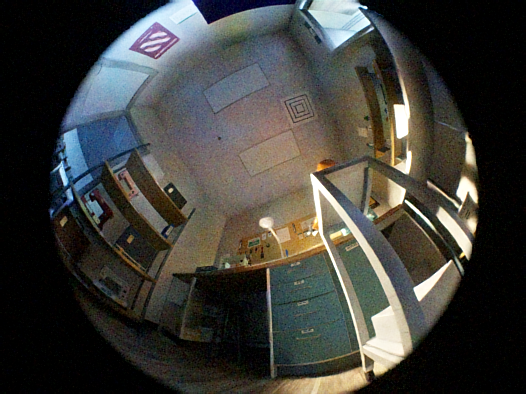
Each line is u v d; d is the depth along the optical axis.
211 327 0.958
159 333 0.424
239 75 1.484
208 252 2.071
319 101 1.748
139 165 0.995
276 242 1.861
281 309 0.564
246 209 3.042
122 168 0.912
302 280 0.677
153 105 1.506
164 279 1.033
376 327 0.125
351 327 0.286
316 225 0.915
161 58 0.573
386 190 1.265
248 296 1.272
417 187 0.175
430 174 0.423
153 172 1.228
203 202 2.555
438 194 0.347
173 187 1.518
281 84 1.607
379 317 0.133
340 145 2.178
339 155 2.324
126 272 0.607
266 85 1.615
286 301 0.599
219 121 1.949
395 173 0.264
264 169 2.493
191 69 1.262
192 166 2.394
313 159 2.391
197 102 1.697
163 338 0.360
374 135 0.958
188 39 0.518
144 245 0.818
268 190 2.768
